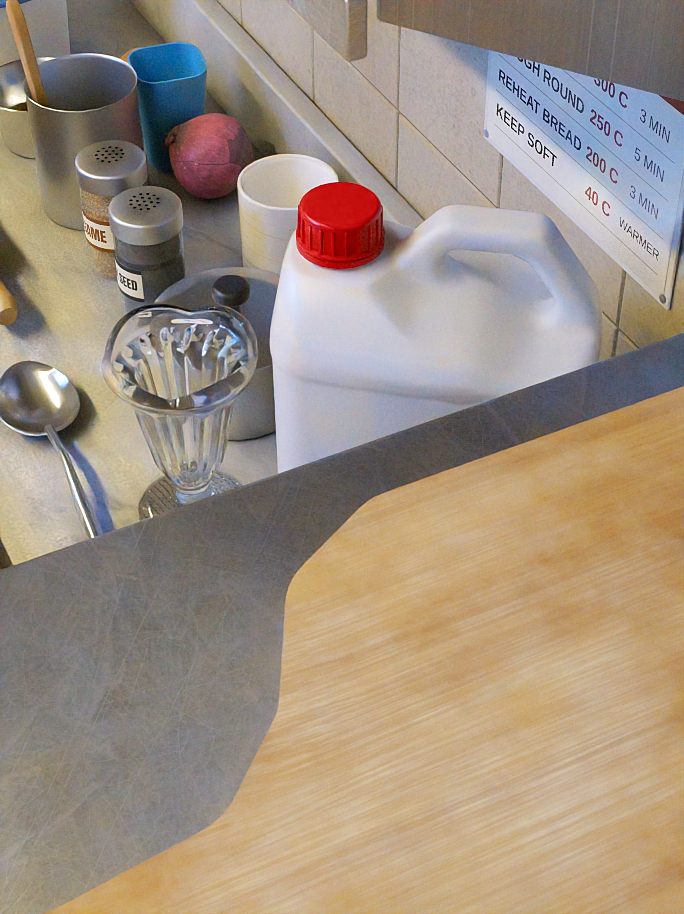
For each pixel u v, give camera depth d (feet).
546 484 2.268
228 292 3.830
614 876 1.806
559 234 3.030
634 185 3.220
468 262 3.145
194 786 1.934
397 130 4.172
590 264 3.497
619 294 3.431
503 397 2.445
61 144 4.415
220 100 5.060
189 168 4.568
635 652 2.033
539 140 3.501
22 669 2.066
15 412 4.012
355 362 3.040
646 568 2.149
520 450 2.319
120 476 3.870
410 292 3.061
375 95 4.214
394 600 2.110
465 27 2.266
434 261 3.043
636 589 2.119
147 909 1.755
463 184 3.920
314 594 2.119
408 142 4.124
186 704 2.023
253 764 1.907
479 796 1.872
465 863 1.812
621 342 3.483
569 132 3.379
